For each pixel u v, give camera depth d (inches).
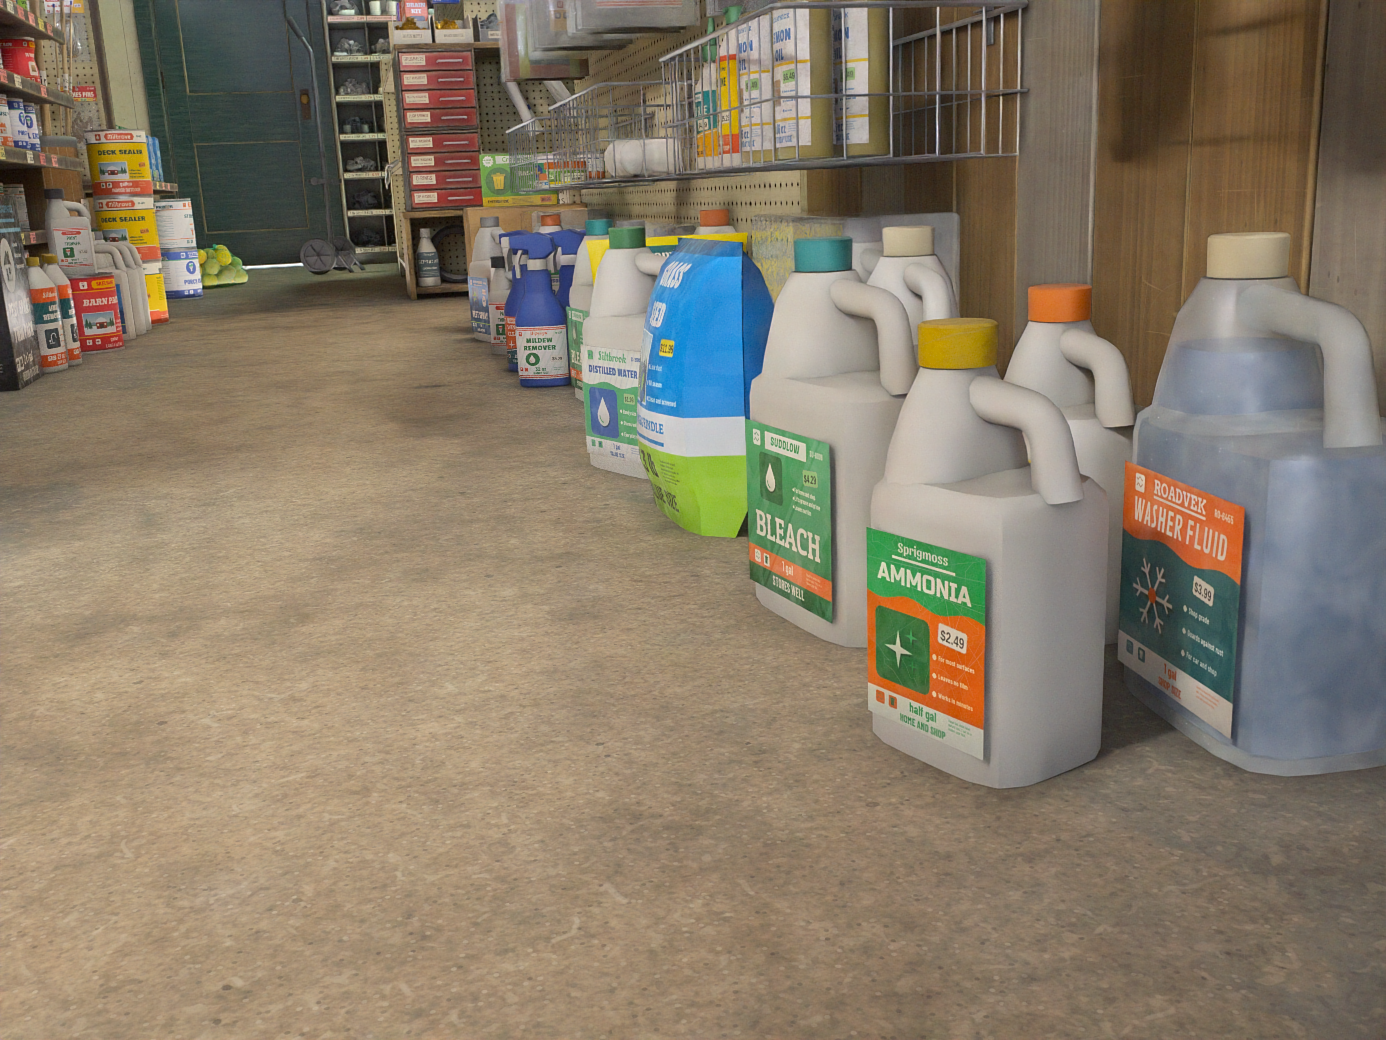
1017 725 28.01
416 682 36.20
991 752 28.22
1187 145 39.48
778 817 27.51
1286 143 35.24
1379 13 31.74
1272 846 25.45
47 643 40.95
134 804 29.47
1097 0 43.29
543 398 86.33
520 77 114.59
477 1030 20.90
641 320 59.04
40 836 28.15
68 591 46.56
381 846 27.04
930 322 29.32
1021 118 48.85
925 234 44.38
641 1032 20.67
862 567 36.73
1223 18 37.22
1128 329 43.50
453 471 64.27
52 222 125.66
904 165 59.53
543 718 33.30
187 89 286.76
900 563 29.27
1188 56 39.01
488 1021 21.12
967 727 28.37
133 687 36.79
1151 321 42.19
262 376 104.30
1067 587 27.88
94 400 94.92
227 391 96.51
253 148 293.10
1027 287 49.68
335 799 29.27
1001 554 27.05
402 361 110.07
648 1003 21.40
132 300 144.18
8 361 101.80
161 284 157.26
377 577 46.57
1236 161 37.29
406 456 68.62
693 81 56.32
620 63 112.03
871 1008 21.01
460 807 28.62
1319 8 33.57
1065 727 28.70
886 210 62.19
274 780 30.39
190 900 25.25
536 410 81.58
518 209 128.74
